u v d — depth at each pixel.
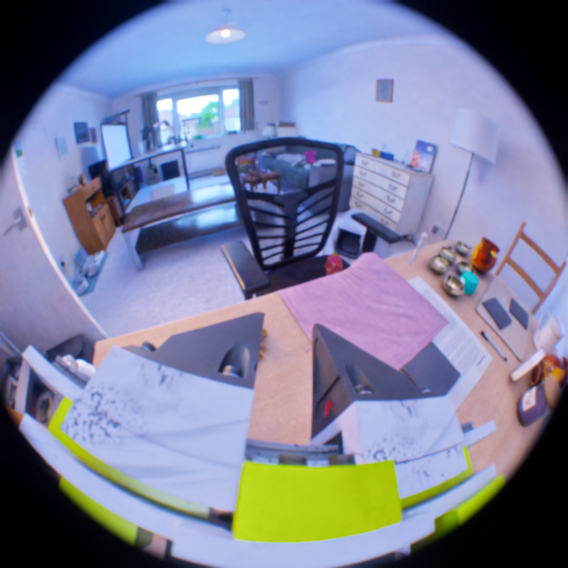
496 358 0.273
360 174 1.939
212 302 1.402
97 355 0.298
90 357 0.787
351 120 2.195
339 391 0.062
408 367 0.293
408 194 1.528
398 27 0.604
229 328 0.083
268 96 3.472
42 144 0.723
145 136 2.136
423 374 0.279
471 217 1.277
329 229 0.958
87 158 1.761
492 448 0.139
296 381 0.298
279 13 0.739
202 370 0.052
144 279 1.577
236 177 0.638
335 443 0.051
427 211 1.743
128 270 1.673
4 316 0.393
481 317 0.362
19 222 0.352
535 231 0.679
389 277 0.470
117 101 2.186
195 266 1.697
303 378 0.301
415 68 0.980
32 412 0.421
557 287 0.445
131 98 2.312
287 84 3.093
